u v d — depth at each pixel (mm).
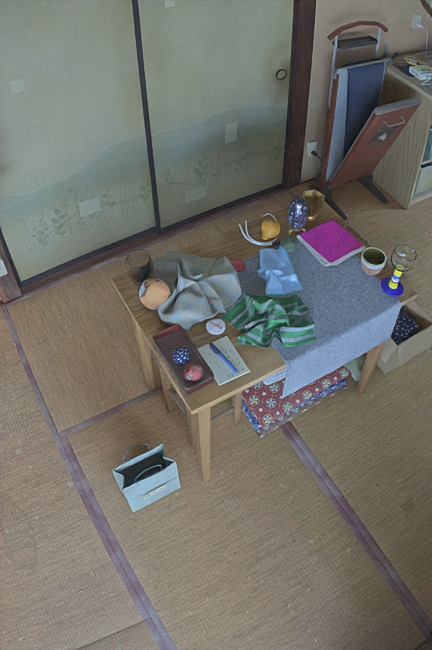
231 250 2004
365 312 1807
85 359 2580
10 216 2520
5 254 2592
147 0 2016
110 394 2461
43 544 2031
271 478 2192
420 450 2226
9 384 2504
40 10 1859
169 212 2990
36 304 2797
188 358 1692
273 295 1861
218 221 3125
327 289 1873
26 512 2116
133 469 2063
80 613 1856
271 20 2367
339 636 1766
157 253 2986
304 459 2236
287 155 3105
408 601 1824
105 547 2027
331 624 1799
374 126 2565
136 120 2494
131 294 1892
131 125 2501
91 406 2425
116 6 2006
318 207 2032
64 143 2389
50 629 1811
